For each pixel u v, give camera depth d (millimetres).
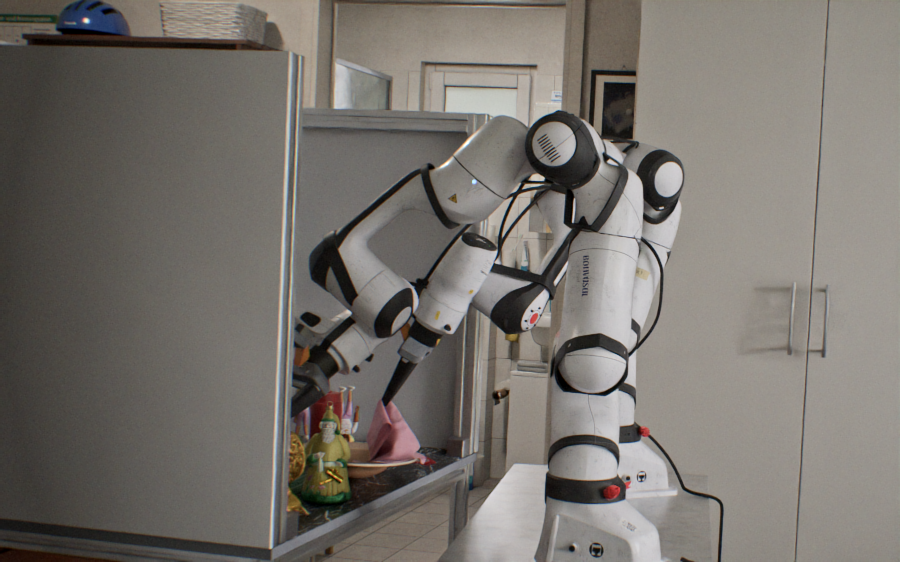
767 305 3335
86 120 1805
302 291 2682
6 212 1838
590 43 4001
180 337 1786
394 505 2240
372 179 2639
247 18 4017
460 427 2576
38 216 1827
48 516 1842
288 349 1785
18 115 1829
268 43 4208
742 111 3329
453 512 2584
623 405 2522
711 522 3385
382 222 2028
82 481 1827
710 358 3369
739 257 3345
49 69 1815
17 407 1846
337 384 2672
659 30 3363
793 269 3319
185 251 1779
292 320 1790
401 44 6219
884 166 3265
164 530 1802
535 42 6090
